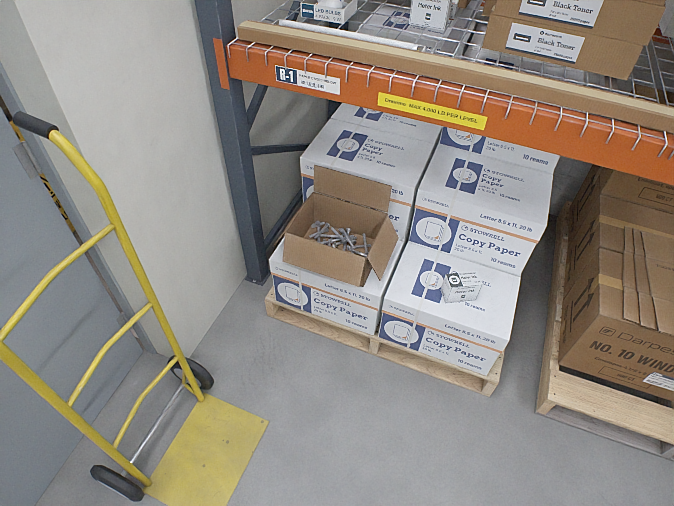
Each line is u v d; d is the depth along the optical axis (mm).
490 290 1644
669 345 1455
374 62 1212
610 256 1653
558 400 1648
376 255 1576
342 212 1757
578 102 1080
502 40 1275
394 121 1882
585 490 1564
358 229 1790
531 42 1245
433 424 1725
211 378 1703
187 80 1344
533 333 2005
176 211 1500
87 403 1629
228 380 1830
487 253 1680
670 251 1643
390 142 1780
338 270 1578
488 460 1635
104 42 1019
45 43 883
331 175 1655
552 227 2461
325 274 1605
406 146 1765
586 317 1586
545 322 2045
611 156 1093
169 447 1636
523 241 1574
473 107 1149
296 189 2486
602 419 1609
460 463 1628
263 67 1309
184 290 1699
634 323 1455
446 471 1609
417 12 1383
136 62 1132
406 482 1582
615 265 1623
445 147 1767
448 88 1160
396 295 1622
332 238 1791
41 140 1093
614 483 1578
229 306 2072
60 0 882
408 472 1605
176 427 1695
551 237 2409
